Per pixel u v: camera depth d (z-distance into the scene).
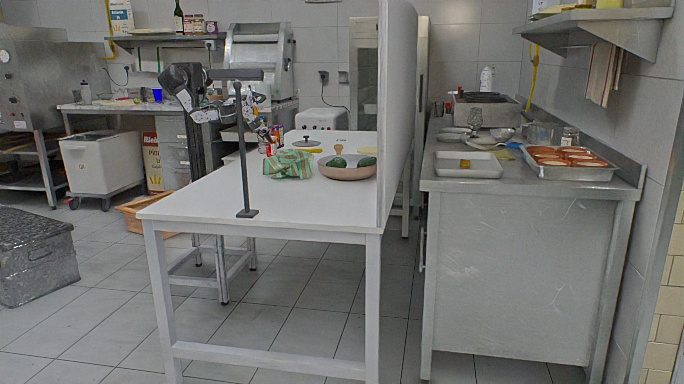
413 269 2.817
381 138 1.328
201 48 4.255
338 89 4.123
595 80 1.700
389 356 2.013
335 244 3.196
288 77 3.968
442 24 3.796
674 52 1.308
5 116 3.733
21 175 4.316
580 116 2.140
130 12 4.119
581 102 2.135
